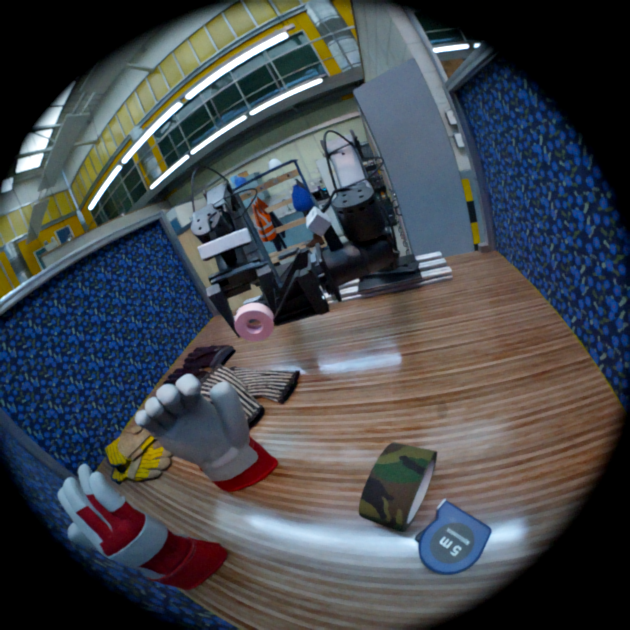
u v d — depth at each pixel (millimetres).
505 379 313
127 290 738
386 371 458
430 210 1336
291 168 5069
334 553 213
